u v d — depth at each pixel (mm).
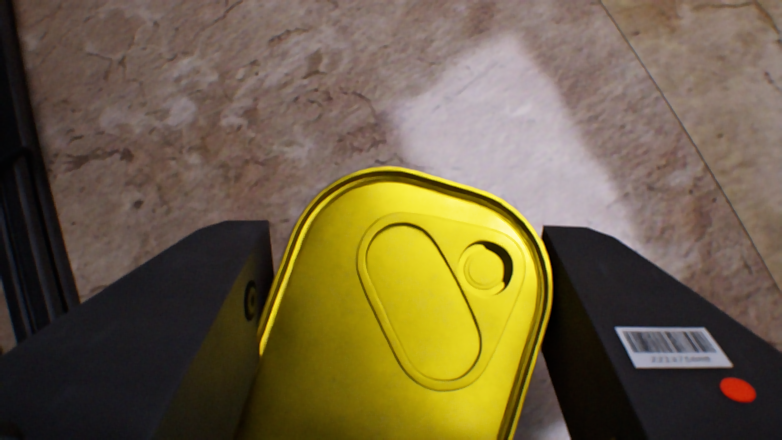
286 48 221
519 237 113
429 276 114
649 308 89
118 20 235
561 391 101
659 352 78
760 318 177
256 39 224
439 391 108
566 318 100
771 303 178
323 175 207
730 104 195
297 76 218
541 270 111
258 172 210
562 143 199
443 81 210
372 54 216
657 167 193
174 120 219
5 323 208
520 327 109
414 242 116
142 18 234
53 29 239
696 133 194
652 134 196
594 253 107
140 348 78
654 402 69
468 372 107
